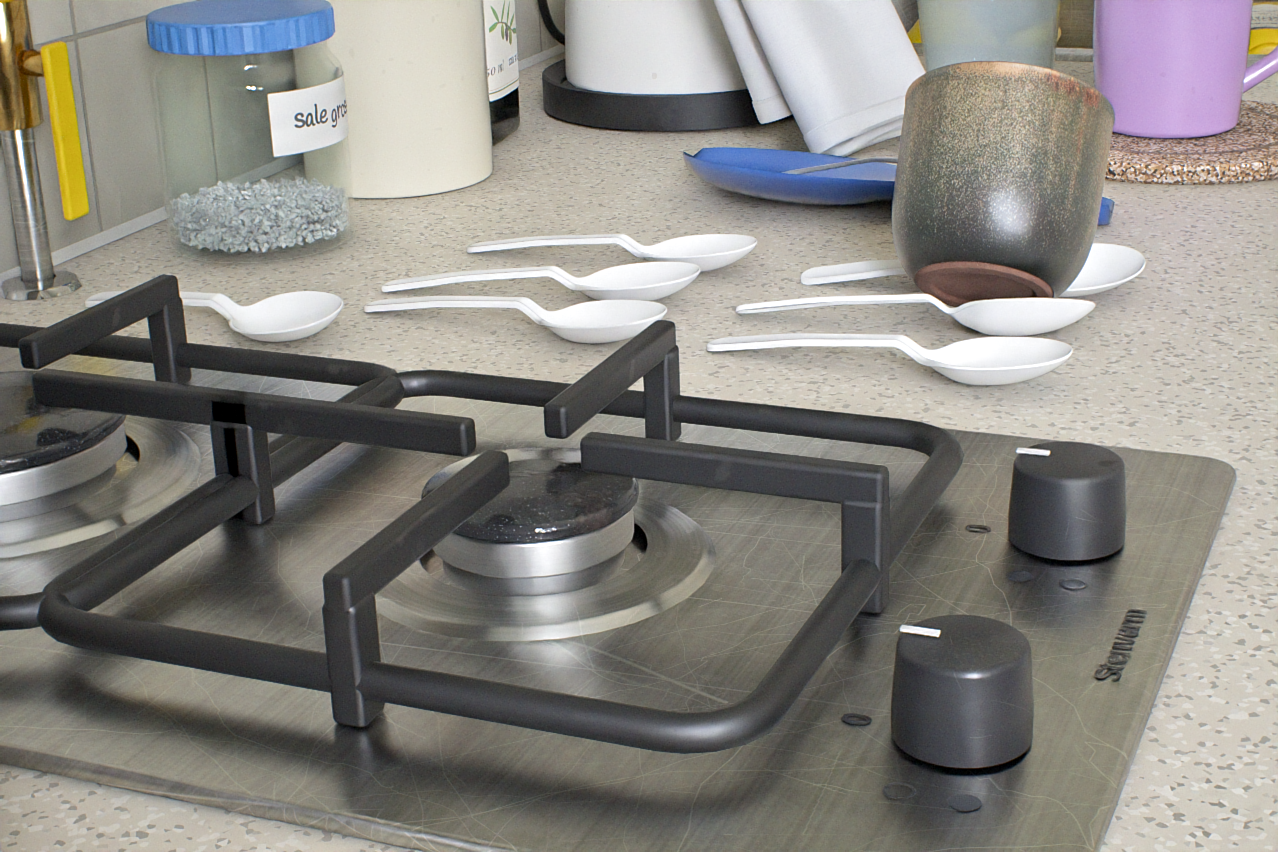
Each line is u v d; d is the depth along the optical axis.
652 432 0.675
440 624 0.550
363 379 0.716
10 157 0.880
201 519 0.595
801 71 1.046
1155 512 0.609
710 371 0.766
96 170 0.970
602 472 0.570
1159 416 0.703
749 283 0.874
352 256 0.940
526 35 1.383
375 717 0.505
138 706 0.517
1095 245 0.848
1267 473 0.651
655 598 0.559
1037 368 0.716
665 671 0.524
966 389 0.737
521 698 0.480
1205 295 0.834
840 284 0.868
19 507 0.635
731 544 0.599
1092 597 0.556
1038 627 0.540
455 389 0.703
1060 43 1.745
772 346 0.772
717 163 1.039
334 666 0.496
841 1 1.081
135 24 0.985
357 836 0.463
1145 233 0.927
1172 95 1.047
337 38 1.016
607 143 1.148
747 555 0.591
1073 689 0.507
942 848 0.441
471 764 0.483
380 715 0.507
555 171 1.087
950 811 0.455
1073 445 0.593
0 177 0.907
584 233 0.964
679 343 0.800
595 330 0.781
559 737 0.493
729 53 1.168
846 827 0.450
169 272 0.926
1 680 0.533
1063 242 0.774
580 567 0.567
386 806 0.466
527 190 1.049
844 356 0.777
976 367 0.720
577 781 0.473
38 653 0.547
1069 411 0.711
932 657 0.470
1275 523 0.613
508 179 1.074
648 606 0.556
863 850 0.441
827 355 0.779
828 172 1.035
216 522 0.602
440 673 0.492
